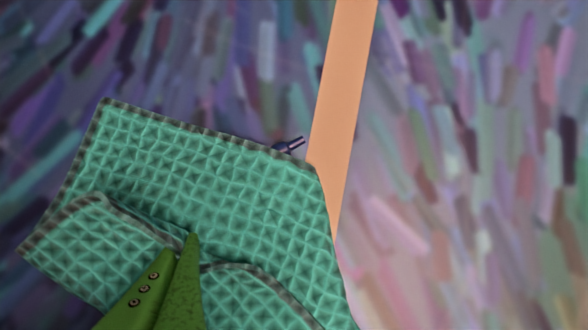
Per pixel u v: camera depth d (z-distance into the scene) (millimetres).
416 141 238
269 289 212
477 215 231
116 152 236
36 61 248
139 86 245
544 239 229
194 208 221
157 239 173
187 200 221
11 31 251
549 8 250
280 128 240
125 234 194
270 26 250
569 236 229
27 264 229
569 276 226
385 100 242
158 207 221
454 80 244
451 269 227
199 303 153
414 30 249
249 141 227
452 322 223
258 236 222
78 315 225
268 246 222
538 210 232
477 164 236
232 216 222
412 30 249
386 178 235
